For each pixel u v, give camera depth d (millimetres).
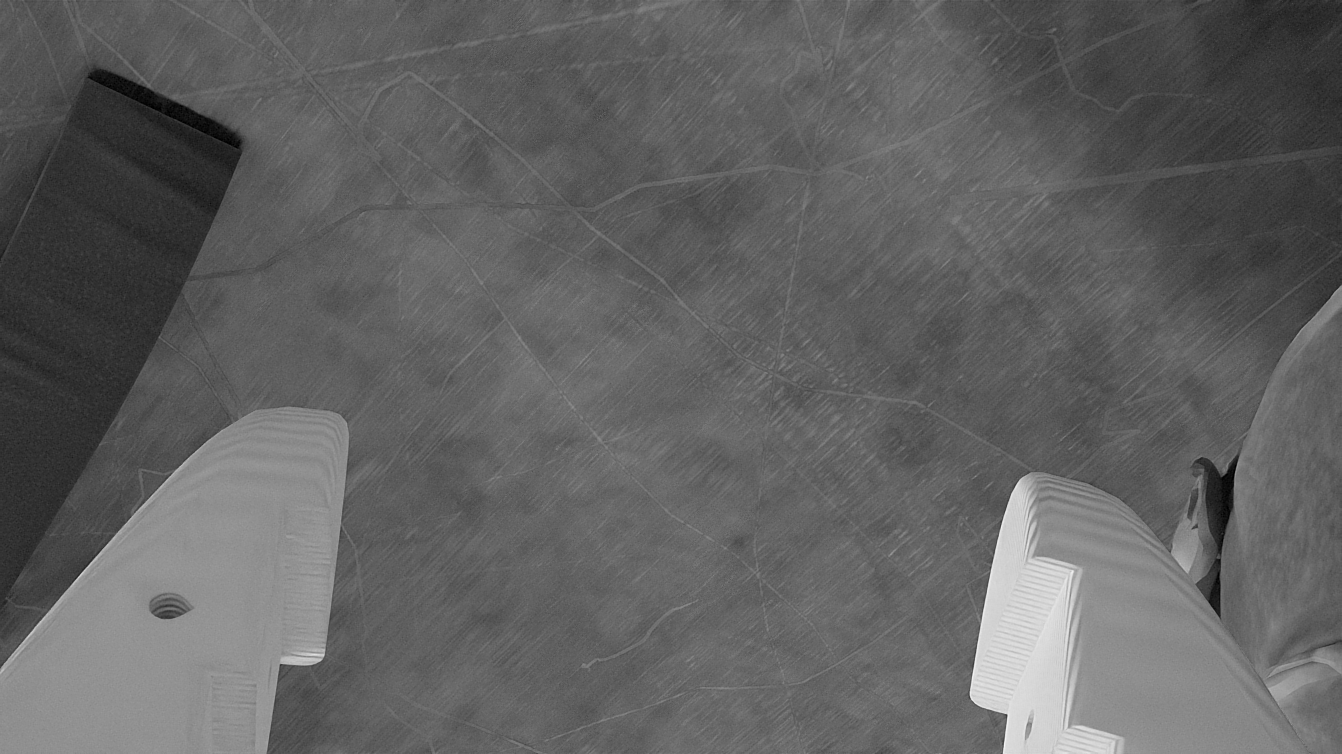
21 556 166
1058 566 94
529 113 155
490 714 198
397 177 158
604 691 196
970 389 174
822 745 202
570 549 184
